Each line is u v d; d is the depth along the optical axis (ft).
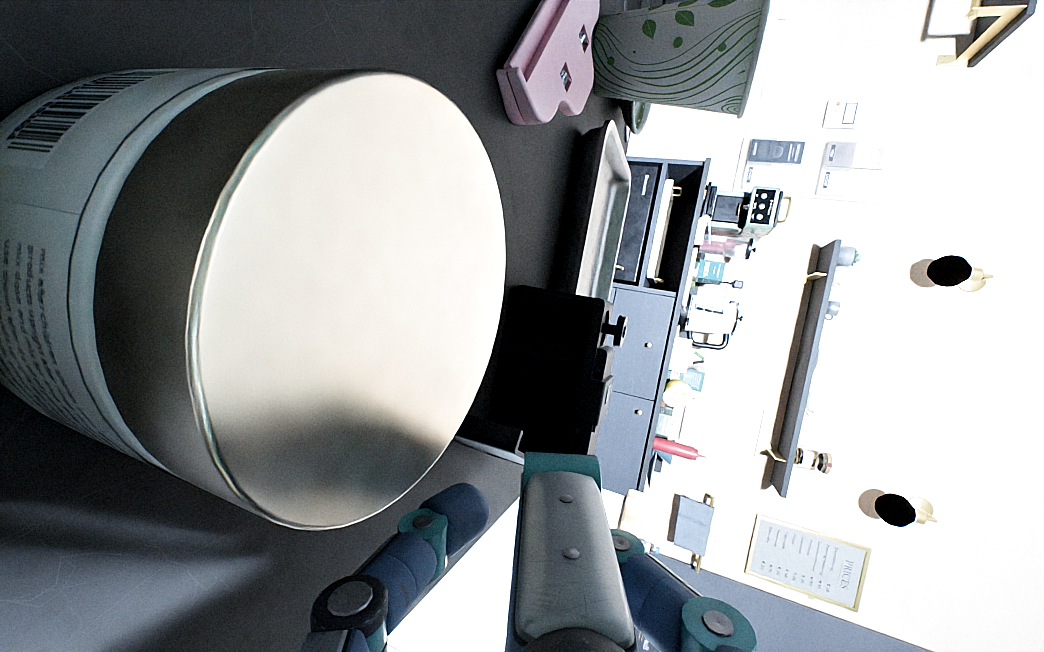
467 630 1.813
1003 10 4.656
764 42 6.254
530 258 0.877
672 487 6.494
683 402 5.166
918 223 5.592
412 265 0.224
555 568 0.177
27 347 0.167
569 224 1.026
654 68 0.961
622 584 0.181
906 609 5.516
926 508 5.440
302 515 0.185
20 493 0.224
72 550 0.250
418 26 0.437
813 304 5.730
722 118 6.412
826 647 5.734
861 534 5.697
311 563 0.441
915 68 5.650
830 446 5.841
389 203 0.198
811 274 5.626
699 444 6.326
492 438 0.488
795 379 5.848
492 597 1.878
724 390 6.296
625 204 1.447
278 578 0.403
